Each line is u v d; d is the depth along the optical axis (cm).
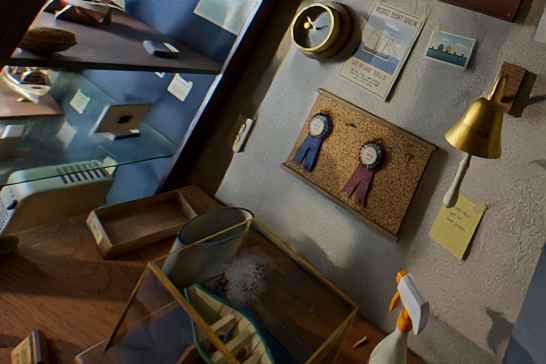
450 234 55.5
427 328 53.1
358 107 65.9
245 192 69.1
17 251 44.8
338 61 71.2
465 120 43.6
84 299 42.1
